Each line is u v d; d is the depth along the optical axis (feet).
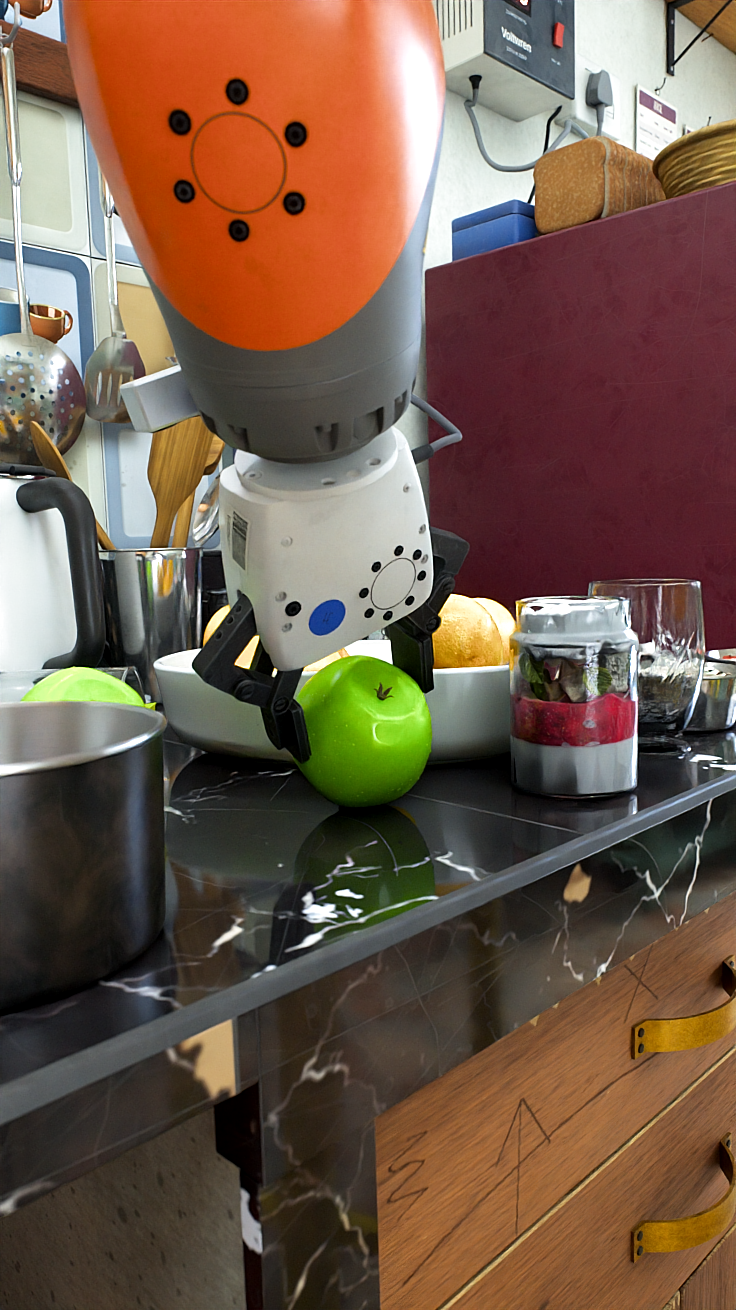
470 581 4.247
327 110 0.983
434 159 1.157
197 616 3.117
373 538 1.502
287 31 0.933
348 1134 1.222
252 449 1.306
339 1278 1.245
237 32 0.931
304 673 2.021
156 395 1.591
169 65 0.954
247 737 2.112
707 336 3.388
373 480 1.391
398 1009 1.274
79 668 1.747
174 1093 1.025
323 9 0.929
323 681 1.737
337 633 1.571
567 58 4.564
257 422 1.261
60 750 1.419
